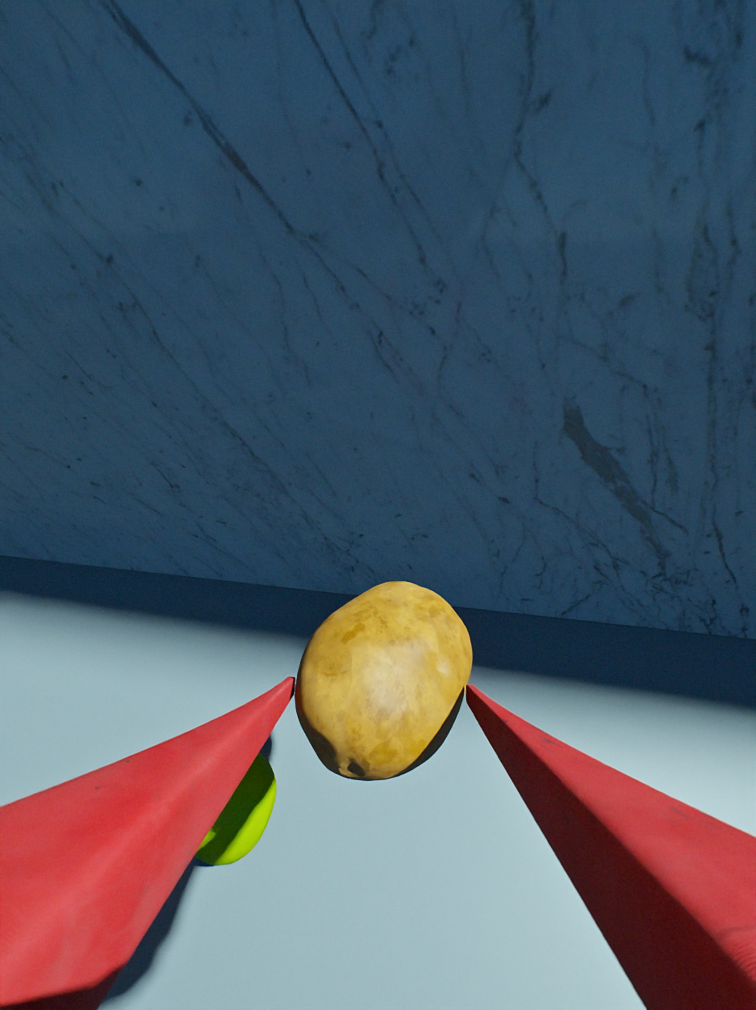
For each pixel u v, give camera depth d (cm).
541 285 23.0
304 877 26.7
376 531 39.4
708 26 16.0
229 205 22.6
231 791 8.8
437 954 23.8
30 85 20.3
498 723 11.0
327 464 34.5
